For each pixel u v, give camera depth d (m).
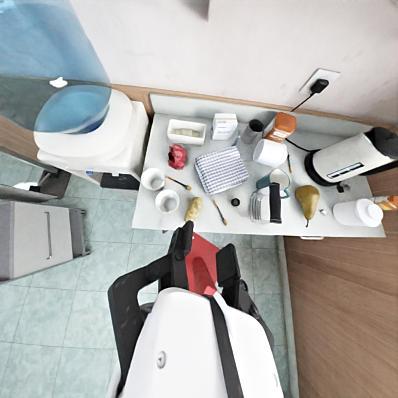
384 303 0.562
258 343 0.086
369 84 0.433
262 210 0.496
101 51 0.390
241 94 0.508
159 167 0.507
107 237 1.193
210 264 1.200
